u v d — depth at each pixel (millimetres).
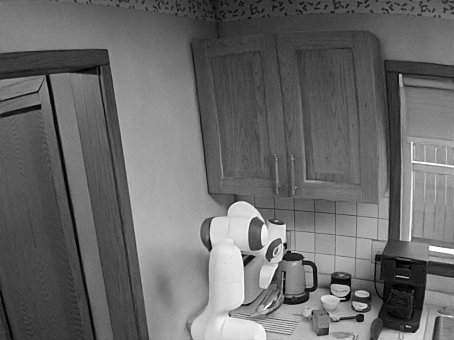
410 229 2016
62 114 1766
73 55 1354
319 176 1839
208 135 2051
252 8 1885
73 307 2345
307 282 2404
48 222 2181
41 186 2102
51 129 1816
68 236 2035
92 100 1540
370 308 2062
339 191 1811
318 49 1573
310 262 2148
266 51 1698
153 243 1914
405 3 1441
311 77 1648
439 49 1463
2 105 1929
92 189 1728
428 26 1436
